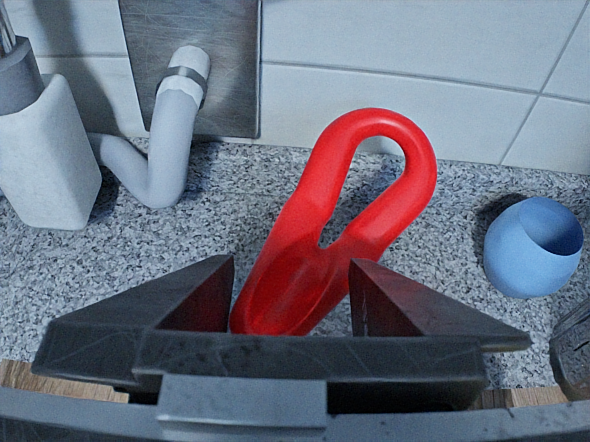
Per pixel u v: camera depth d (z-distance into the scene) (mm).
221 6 222
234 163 308
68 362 63
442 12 241
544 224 307
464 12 240
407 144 193
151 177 236
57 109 217
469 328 73
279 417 54
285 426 54
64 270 281
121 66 274
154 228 309
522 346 68
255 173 316
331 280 168
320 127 316
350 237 186
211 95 270
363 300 131
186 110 217
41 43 256
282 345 62
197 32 234
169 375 58
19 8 235
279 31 255
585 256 327
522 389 257
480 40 254
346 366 60
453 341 63
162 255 296
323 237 317
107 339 66
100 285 277
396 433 58
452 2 236
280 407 55
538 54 259
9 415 56
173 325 80
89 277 280
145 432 56
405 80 281
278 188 328
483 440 57
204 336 62
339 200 340
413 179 189
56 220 256
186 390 56
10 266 277
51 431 54
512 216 273
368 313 122
